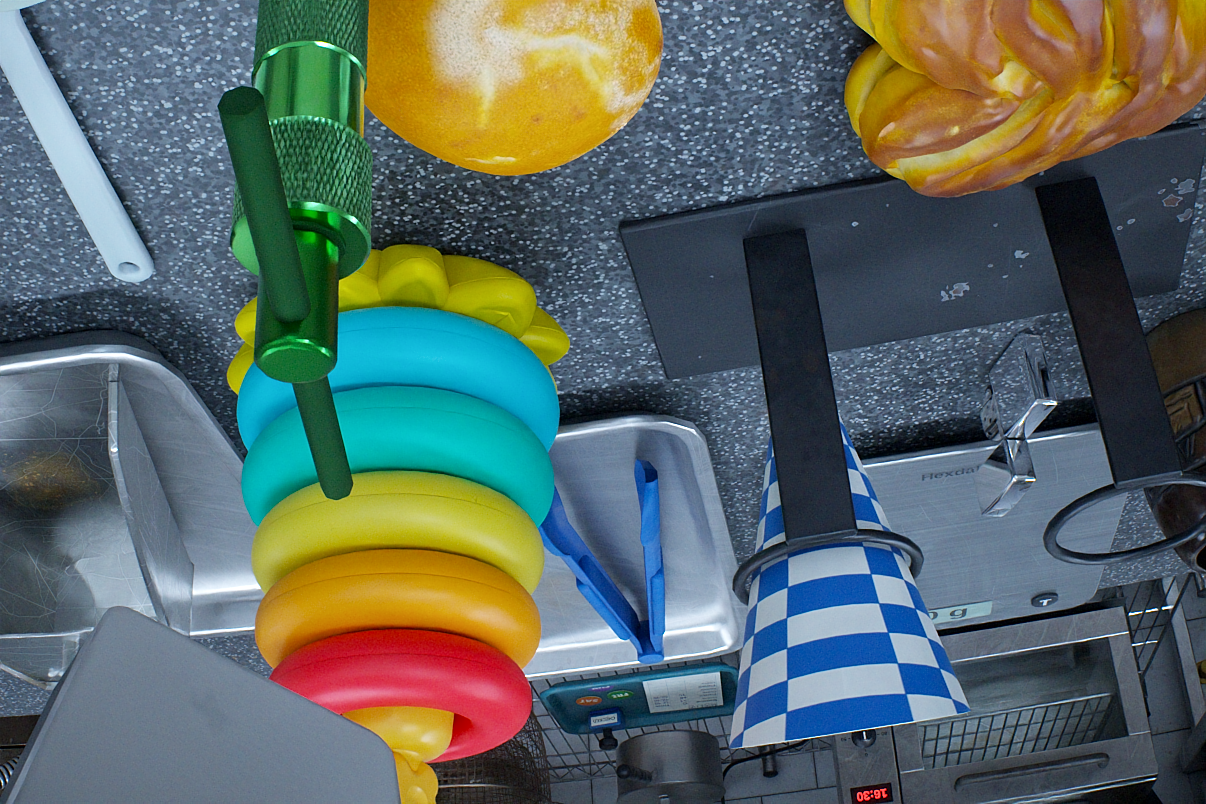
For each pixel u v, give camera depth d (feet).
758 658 1.730
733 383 2.331
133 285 2.053
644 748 7.997
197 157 1.837
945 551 2.760
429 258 1.866
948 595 2.942
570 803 8.834
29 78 1.661
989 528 2.688
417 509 1.722
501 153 1.550
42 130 1.737
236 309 2.111
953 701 1.644
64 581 2.715
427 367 1.817
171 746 0.265
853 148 1.874
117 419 2.084
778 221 1.966
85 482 2.485
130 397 2.283
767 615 1.757
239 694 0.289
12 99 1.732
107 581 2.694
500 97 1.482
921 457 2.450
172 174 1.862
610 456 2.494
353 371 1.816
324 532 1.731
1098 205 1.885
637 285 2.077
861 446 2.522
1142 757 6.401
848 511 1.750
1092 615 6.825
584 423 2.317
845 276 2.076
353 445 1.764
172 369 2.092
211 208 1.921
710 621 3.108
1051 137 1.641
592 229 1.992
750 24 1.687
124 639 0.281
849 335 2.202
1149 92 1.568
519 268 2.058
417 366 1.814
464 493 1.753
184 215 1.931
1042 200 1.910
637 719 7.757
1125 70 1.550
